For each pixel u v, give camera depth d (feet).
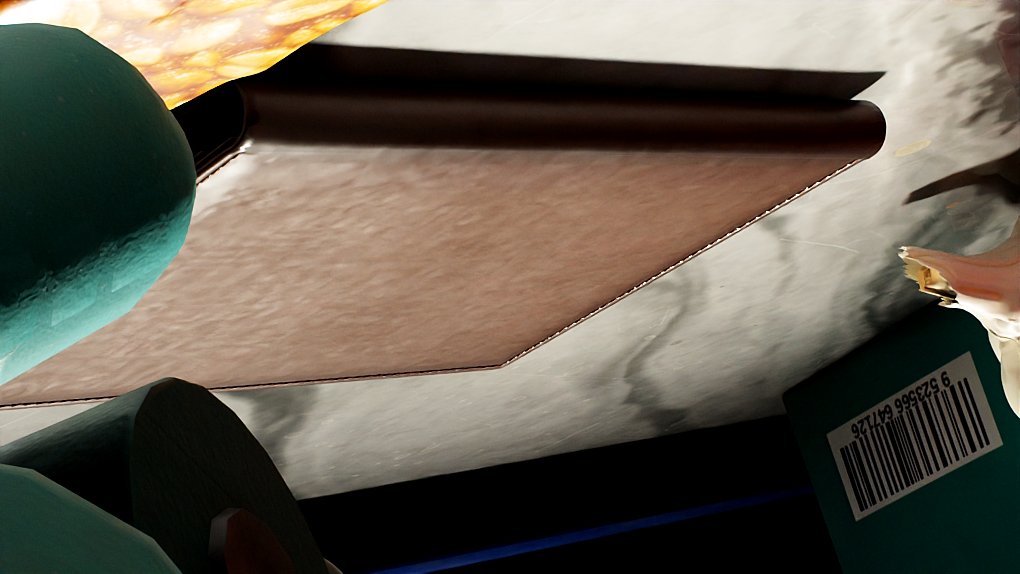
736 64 1.219
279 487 0.285
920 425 1.984
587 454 2.106
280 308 1.237
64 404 1.285
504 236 1.244
